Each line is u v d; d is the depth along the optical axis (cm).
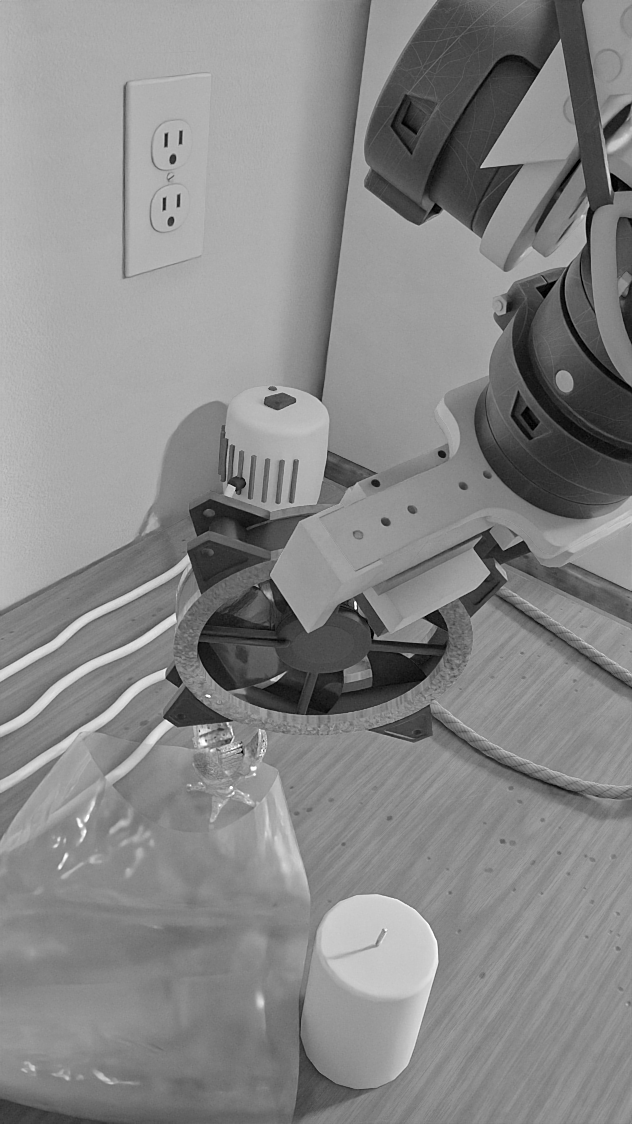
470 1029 47.9
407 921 44.4
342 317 84.5
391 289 80.6
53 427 67.4
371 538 29.3
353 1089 45.0
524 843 57.3
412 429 84.7
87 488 72.5
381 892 53.6
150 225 66.0
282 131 73.1
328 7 71.6
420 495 30.6
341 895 53.1
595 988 50.3
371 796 58.8
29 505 68.6
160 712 62.5
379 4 72.1
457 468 31.5
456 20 24.3
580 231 69.9
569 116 23.3
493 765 61.9
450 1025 47.9
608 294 23.8
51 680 63.7
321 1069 45.1
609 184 23.3
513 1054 47.1
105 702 62.7
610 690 68.7
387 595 32.5
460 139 25.3
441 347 80.0
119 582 72.5
